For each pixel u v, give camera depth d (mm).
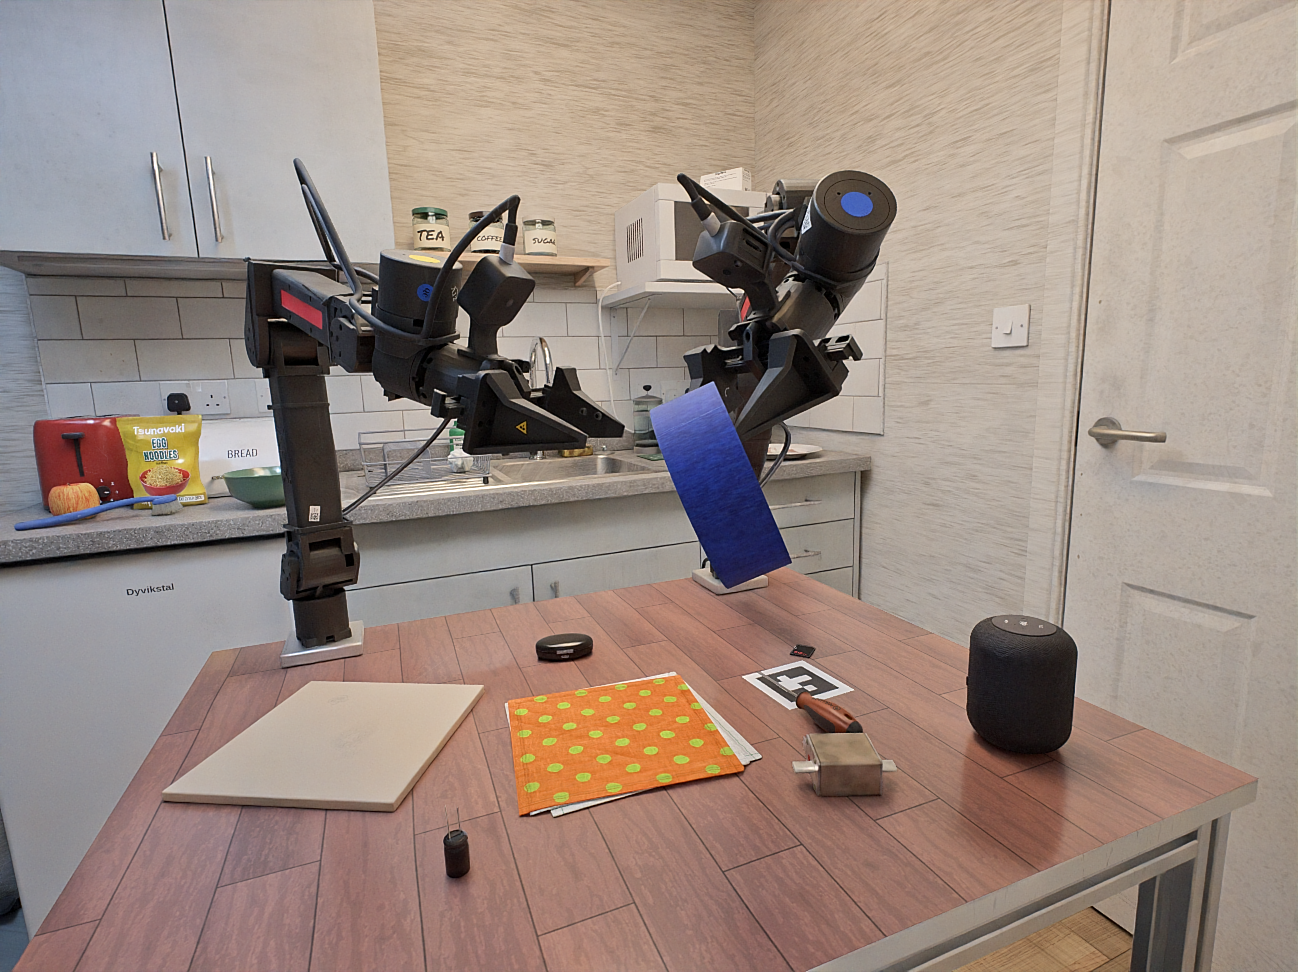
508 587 1523
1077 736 593
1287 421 1023
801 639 828
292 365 764
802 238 513
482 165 1912
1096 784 525
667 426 428
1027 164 1367
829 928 397
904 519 1778
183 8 1347
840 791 519
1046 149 1327
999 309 1448
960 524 1610
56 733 1203
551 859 462
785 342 465
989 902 421
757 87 2200
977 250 1494
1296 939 1076
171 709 1271
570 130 1996
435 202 1877
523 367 537
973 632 588
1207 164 1087
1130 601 1269
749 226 528
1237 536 1097
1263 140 1019
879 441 1836
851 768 516
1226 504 1107
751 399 476
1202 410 1127
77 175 1319
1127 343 1225
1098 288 1263
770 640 828
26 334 1565
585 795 525
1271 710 1077
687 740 599
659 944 390
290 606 1288
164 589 1238
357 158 1507
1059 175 1290
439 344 520
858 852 459
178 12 1345
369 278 708
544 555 1546
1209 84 1073
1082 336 1296
